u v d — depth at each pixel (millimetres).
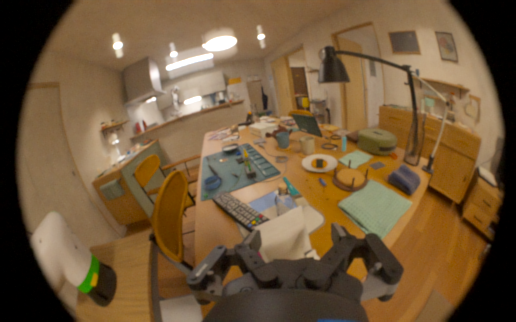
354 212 263
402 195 256
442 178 568
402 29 547
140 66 1587
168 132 2146
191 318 317
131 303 104
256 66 4264
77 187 546
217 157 761
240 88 3809
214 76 3698
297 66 4703
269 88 4662
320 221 282
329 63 416
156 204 337
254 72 4327
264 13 1411
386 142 418
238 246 113
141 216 1137
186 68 3223
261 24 1784
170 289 604
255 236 137
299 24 1838
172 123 2122
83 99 639
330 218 285
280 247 198
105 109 1137
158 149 1982
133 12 452
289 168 525
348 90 2049
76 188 528
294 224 205
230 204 362
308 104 2572
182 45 1816
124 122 1528
